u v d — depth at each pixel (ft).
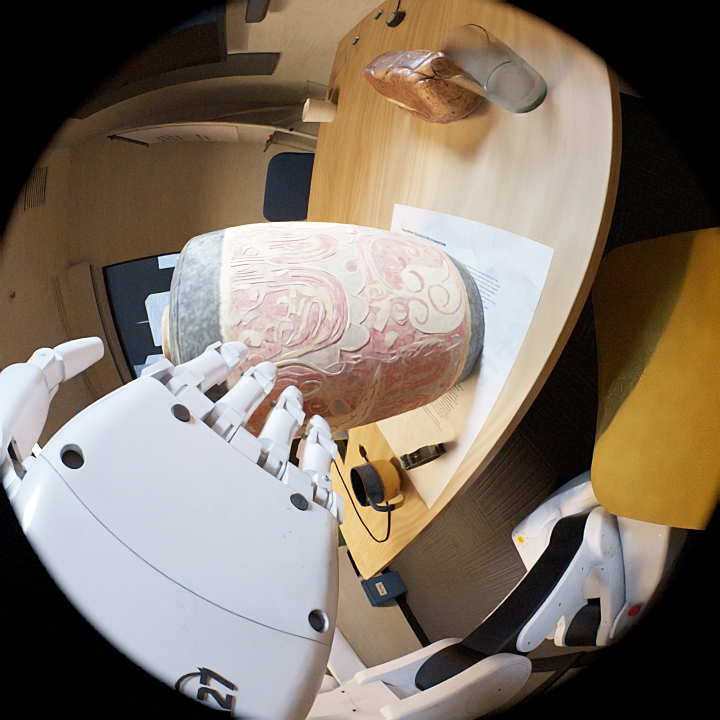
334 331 0.626
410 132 1.080
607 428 1.017
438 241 1.085
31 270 2.020
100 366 5.635
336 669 0.929
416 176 1.130
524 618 0.794
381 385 0.732
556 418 2.791
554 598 0.823
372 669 0.781
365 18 1.001
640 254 0.731
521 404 0.805
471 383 1.019
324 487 0.297
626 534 0.926
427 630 5.665
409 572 6.679
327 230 0.718
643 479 0.725
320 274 0.622
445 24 0.495
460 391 1.083
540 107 0.445
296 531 0.184
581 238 0.520
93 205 3.467
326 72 2.672
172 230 5.181
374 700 0.461
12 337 1.569
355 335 0.649
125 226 4.402
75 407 4.155
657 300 0.682
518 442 3.380
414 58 0.497
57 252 3.016
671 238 0.519
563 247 0.583
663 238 0.574
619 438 0.929
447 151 0.901
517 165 0.635
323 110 1.867
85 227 3.643
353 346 0.651
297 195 4.274
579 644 0.603
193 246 0.580
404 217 1.283
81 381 4.670
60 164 1.676
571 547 1.139
